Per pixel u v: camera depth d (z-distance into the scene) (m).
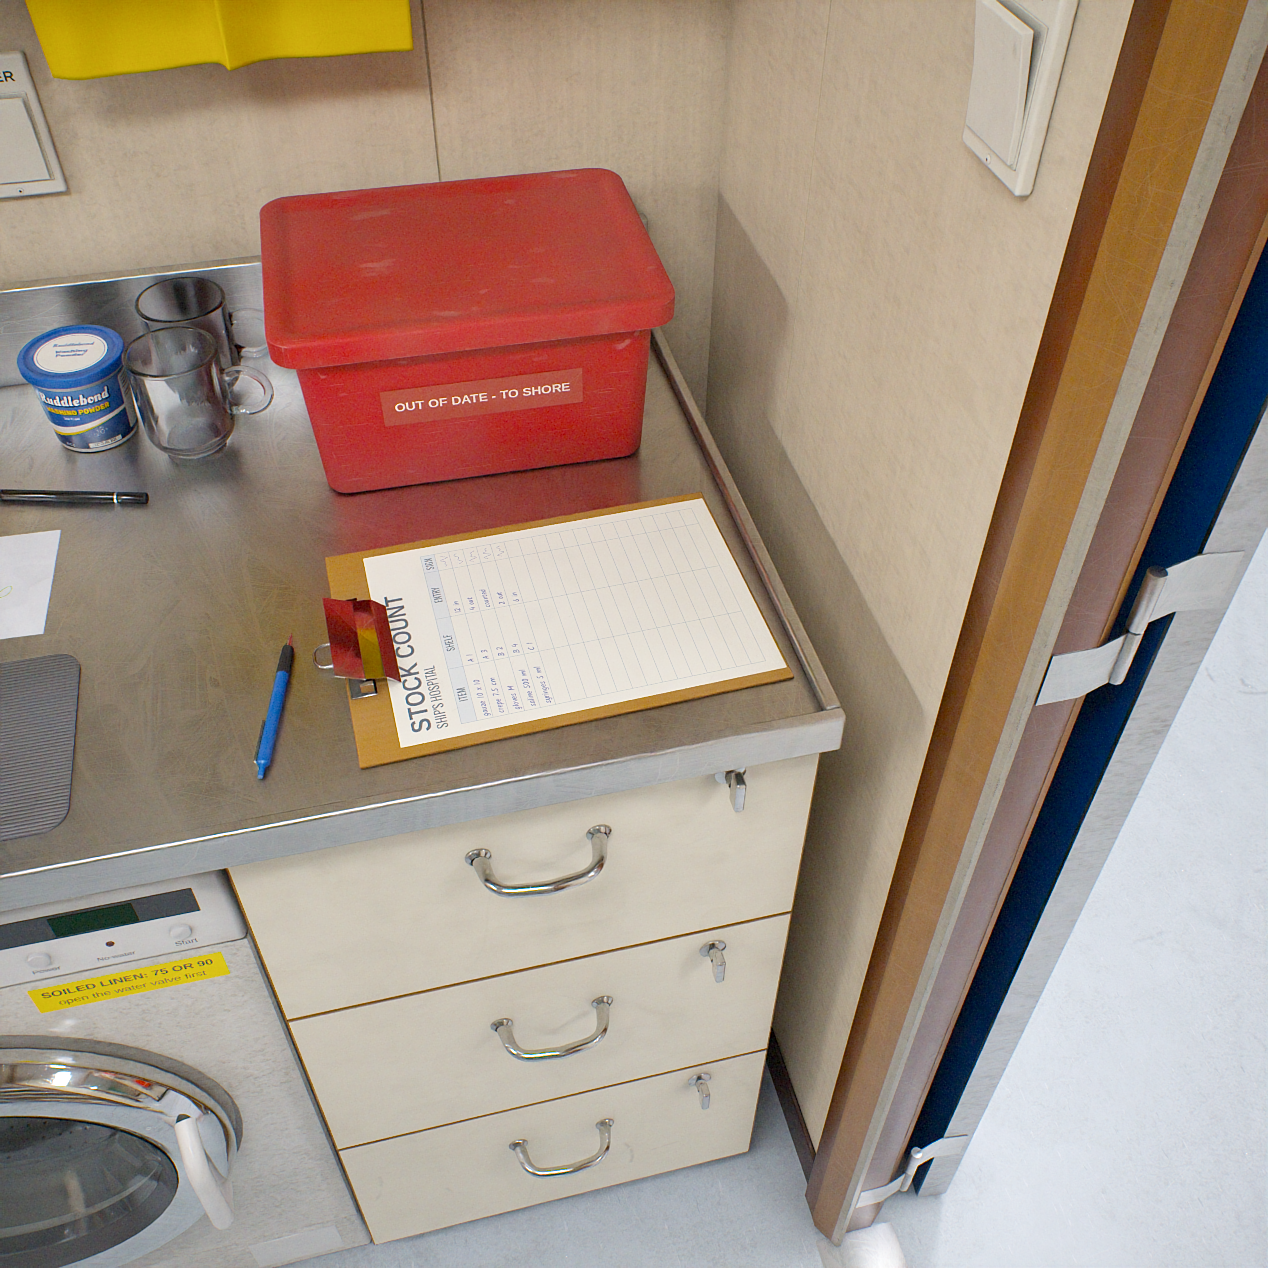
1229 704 2.180
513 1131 1.342
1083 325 0.657
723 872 1.083
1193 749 2.109
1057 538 0.737
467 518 1.092
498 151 1.202
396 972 1.067
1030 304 0.732
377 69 1.122
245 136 1.135
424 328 0.992
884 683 1.062
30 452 1.149
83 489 1.113
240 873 0.921
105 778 0.891
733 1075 1.380
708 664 0.970
